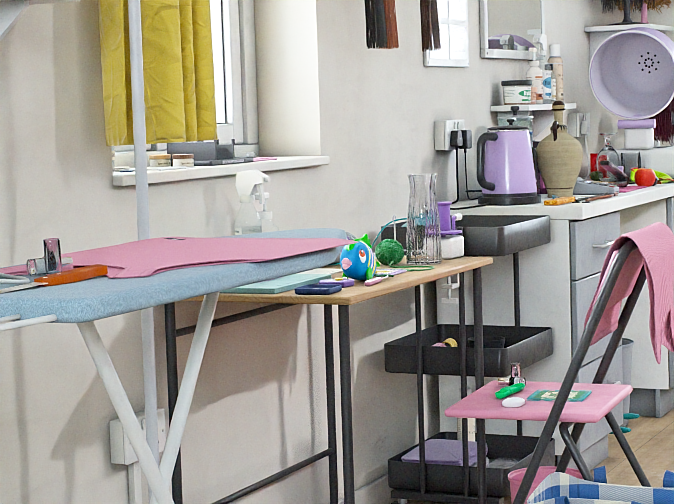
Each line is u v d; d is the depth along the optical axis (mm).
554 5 5756
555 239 4530
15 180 2924
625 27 6018
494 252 4101
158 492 2317
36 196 2982
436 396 4771
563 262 4526
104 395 3189
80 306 1897
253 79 4095
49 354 3022
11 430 2919
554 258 4536
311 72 4047
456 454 4286
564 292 4533
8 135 2904
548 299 4554
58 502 3052
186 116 3145
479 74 5076
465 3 4923
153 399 2985
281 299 3178
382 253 3687
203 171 3482
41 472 3003
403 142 4533
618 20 6509
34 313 1914
